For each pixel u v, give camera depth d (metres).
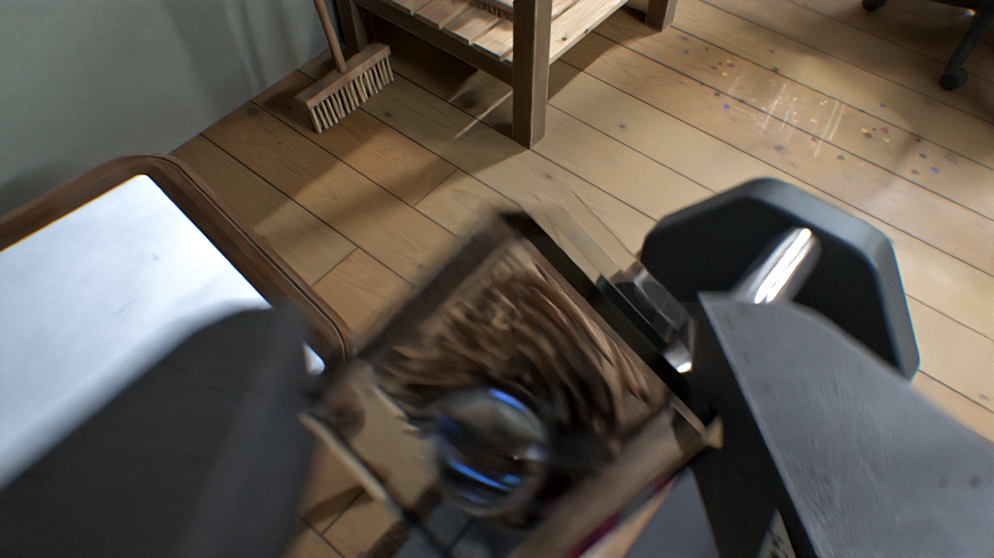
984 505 0.069
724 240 0.356
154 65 1.601
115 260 1.054
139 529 0.068
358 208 1.645
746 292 0.298
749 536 0.082
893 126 1.784
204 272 1.040
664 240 0.386
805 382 0.085
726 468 0.090
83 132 1.553
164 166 1.153
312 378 0.106
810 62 1.930
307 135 1.786
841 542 0.065
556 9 1.713
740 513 0.085
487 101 1.852
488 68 1.682
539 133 1.742
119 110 1.592
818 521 0.067
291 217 1.631
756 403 0.082
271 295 1.012
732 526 0.088
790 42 1.980
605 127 1.792
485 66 1.684
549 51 1.568
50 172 1.543
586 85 1.884
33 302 1.012
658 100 1.848
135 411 0.082
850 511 0.068
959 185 1.669
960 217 1.613
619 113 1.821
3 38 1.332
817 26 2.020
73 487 0.072
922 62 1.925
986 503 0.069
